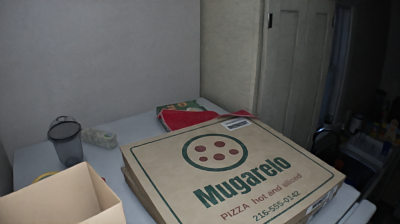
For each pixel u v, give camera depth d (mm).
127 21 811
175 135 644
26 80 687
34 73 696
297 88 933
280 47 803
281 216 408
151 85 960
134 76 907
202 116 813
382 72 2619
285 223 398
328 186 464
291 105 951
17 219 245
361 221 469
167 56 950
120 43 829
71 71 769
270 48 766
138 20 831
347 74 1870
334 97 1961
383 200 2360
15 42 621
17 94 683
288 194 455
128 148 592
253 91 826
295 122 1017
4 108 669
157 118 908
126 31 824
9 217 236
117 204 240
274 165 535
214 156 568
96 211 334
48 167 645
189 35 966
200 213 422
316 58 955
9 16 577
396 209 2153
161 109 881
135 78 912
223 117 727
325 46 954
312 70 967
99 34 775
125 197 568
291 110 964
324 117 2052
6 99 664
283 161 546
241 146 601
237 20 796
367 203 516
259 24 730
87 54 779
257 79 814
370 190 1531
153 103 995
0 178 557
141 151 582
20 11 593
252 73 809
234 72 880
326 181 478
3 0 544
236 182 492
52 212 282
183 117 810
